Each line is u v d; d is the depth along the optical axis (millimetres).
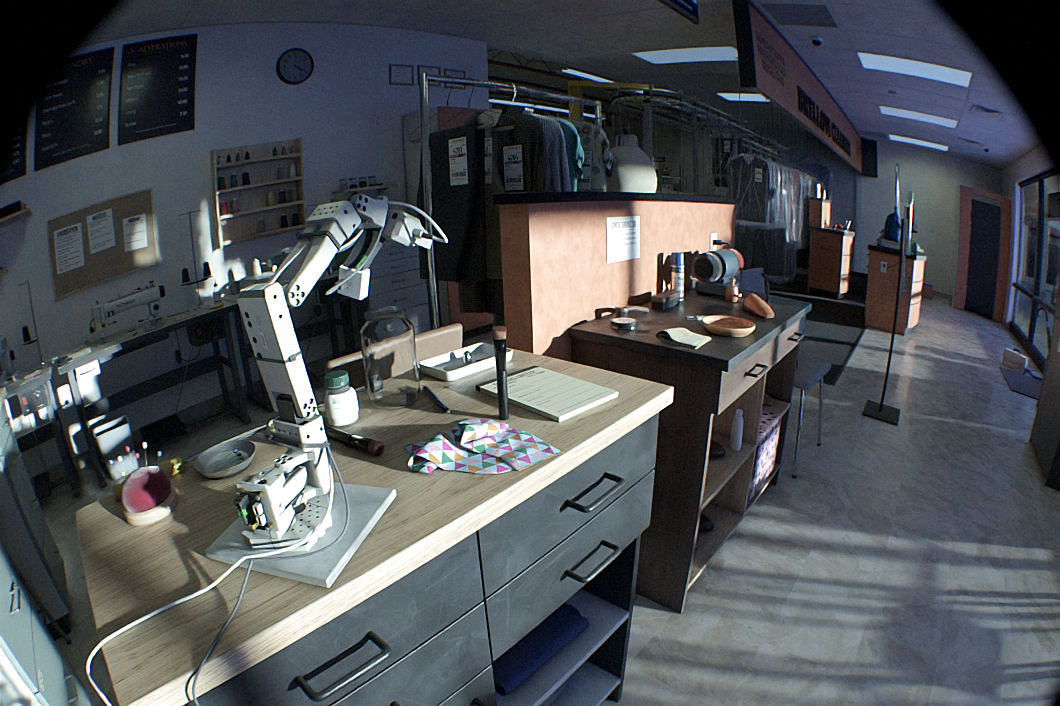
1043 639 1070
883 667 1236
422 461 694
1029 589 1311
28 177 1750
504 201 1286
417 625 605
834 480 2232
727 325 1478
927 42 2211
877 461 2358
